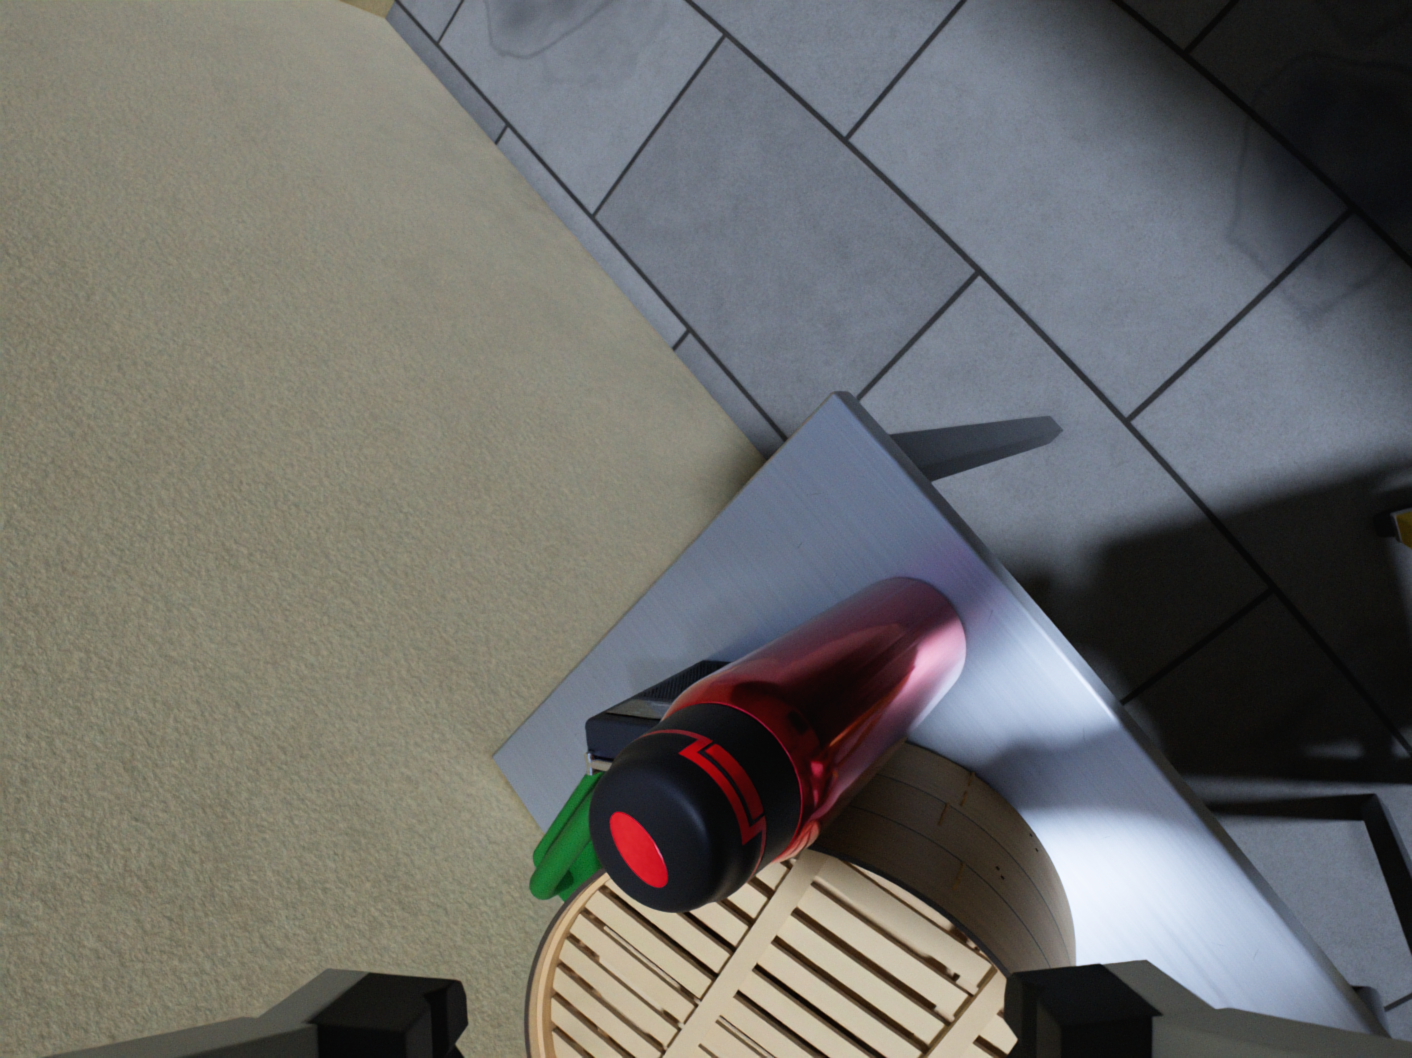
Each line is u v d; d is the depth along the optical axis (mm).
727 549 523
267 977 439
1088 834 431
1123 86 1072
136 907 417
